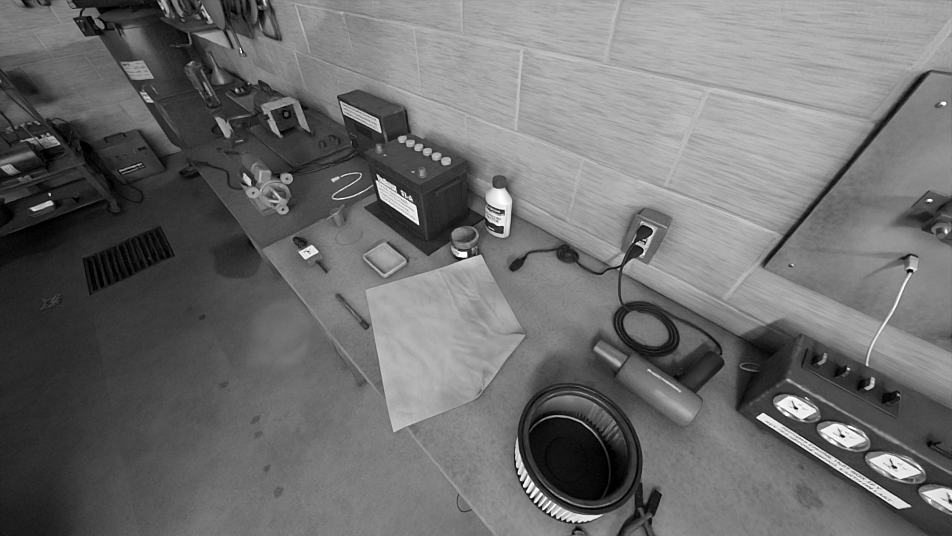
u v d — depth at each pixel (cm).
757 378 63.4
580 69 69.8
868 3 40.0
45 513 128.7
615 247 89.6
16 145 221.4
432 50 97.2
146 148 301.1
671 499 54.2
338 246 100.3
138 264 228.5
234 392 162.1
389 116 115.3
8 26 239.0
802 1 43.7
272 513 127.5
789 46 46.8
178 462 140.8
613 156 74.6
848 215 49.8
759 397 57.7
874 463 49.1
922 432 46.2
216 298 204.6
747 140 55.9
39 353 180.4
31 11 242.9
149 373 170.4
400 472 136.3
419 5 91.7
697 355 71.9
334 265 94.7
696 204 67.3
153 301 204.4
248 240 240.6
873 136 45.4
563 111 77.7
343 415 153.0
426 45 97.9
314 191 125.4
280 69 189.4
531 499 54.2
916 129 41.0
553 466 57.7
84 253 238.2
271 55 188.3
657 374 62.3
